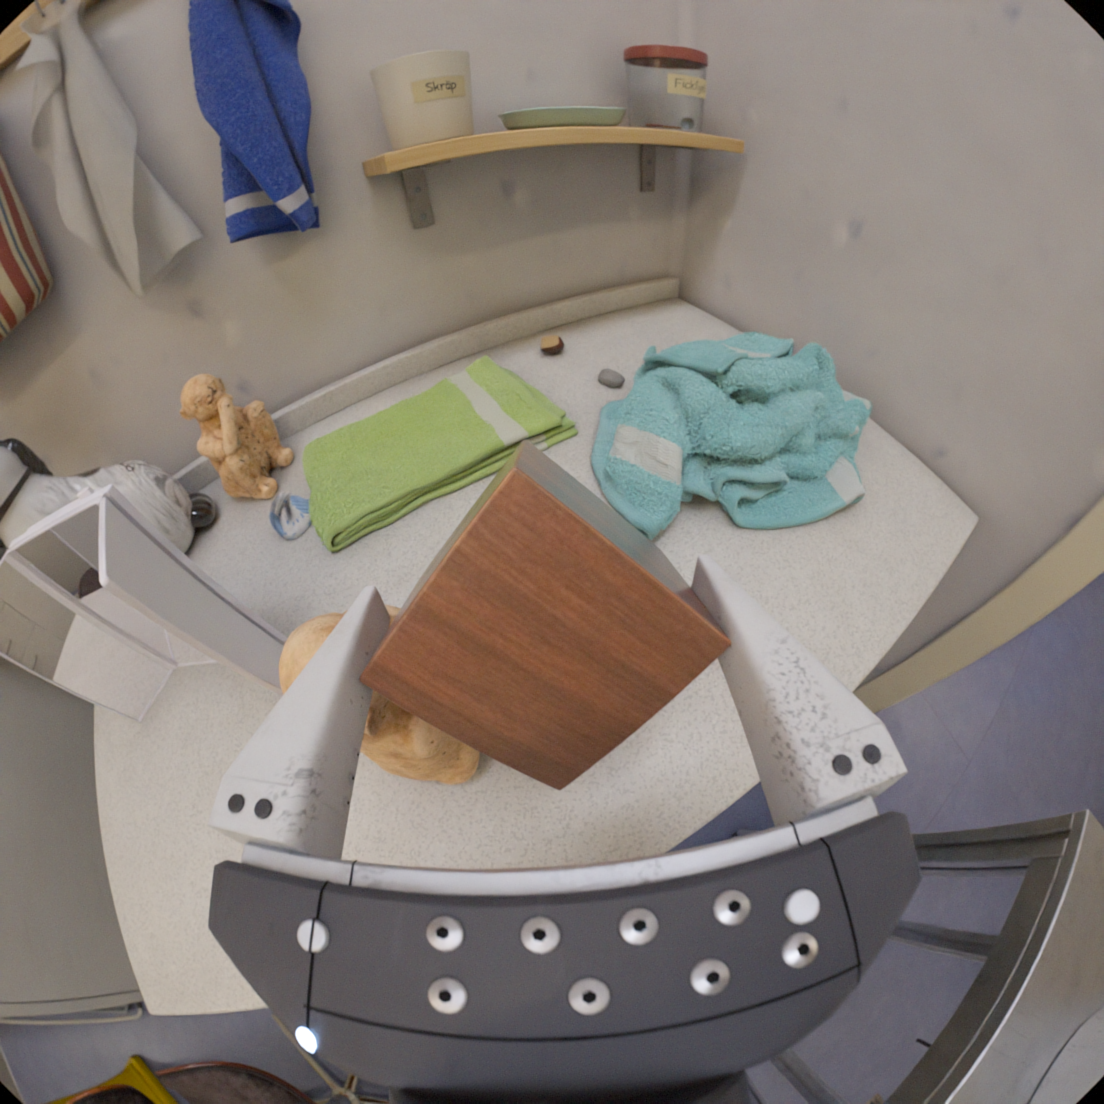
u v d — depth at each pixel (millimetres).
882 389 370
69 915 183
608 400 421
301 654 125
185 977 128
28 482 170
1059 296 132
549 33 217
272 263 304
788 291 414
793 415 295
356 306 393
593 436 389
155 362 293
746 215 392
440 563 87
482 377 421
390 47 182
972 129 106
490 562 86
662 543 315
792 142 270
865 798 59
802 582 286
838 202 280
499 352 497
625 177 405
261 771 67
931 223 208
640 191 429
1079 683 817
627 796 218
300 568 328
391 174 297
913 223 225
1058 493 209
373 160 236
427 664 95
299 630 133
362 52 175
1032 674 914
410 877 58
